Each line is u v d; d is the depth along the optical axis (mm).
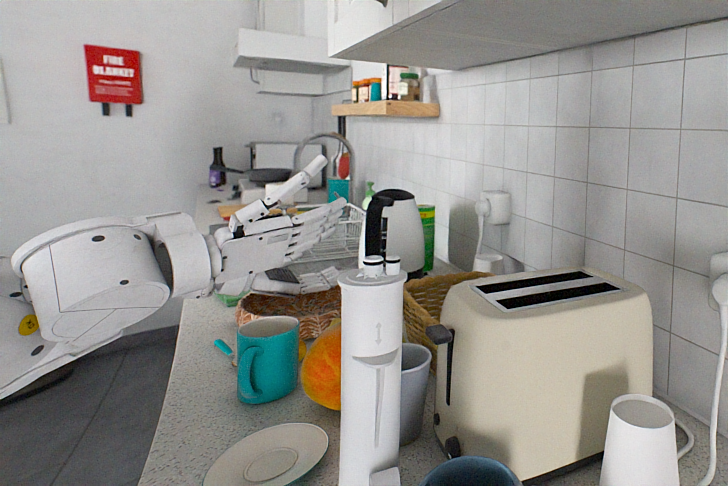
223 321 967
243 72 3016
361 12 935
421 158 1581
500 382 521
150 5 2774
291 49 2228
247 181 2525
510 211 1113
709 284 624
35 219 2640
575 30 765
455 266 1363
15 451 2169
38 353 521
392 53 1083
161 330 2902
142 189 2808
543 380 539
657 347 750
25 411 2401
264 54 2173
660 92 740
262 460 576
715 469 590
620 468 472
